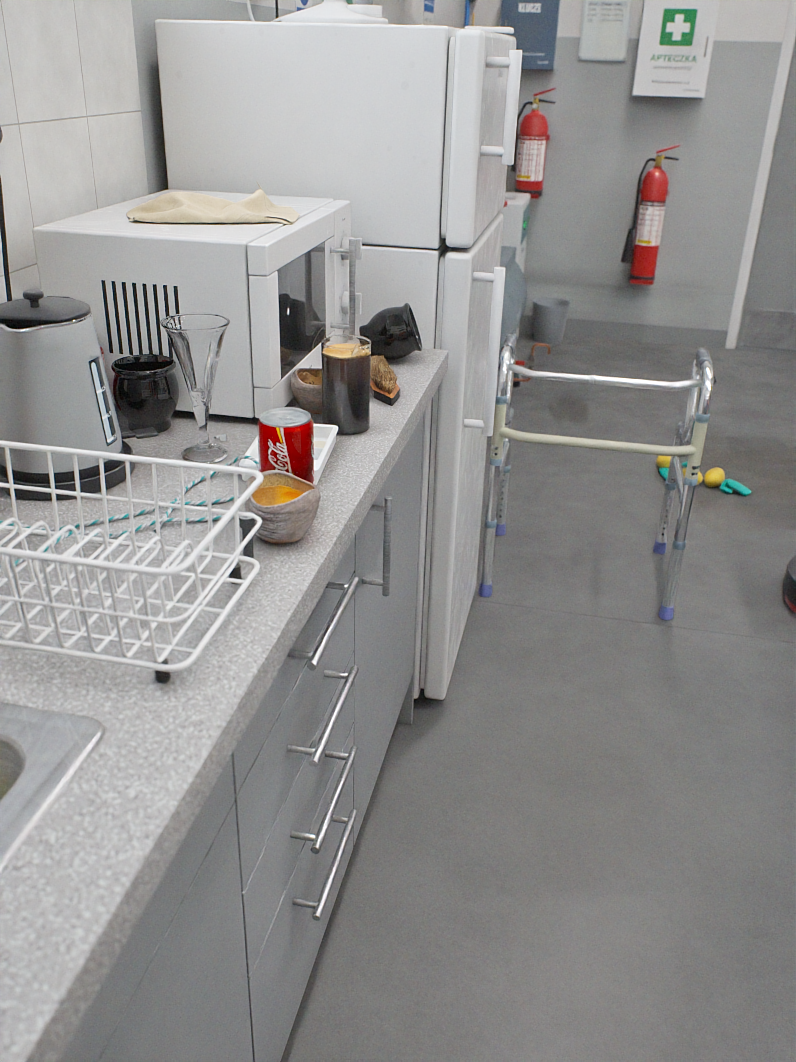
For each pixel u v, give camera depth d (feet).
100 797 2.314
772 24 14.600
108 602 2.981
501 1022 5.004
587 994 5.166
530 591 9.044
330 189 5.719
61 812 2.265
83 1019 2.227
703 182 15.787
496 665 7.932
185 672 2.785
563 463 11.917
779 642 8.357
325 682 4.246
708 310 16.676
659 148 15.702
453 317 5.906
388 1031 4.941
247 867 3.395
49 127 4.742
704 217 16.021
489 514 8.550
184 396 4.618
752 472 11.811
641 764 6.864
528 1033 4.951
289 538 3.480
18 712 2.579
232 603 2.990
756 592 9.136
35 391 3.658
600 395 14.361
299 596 3.189
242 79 5.547
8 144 4.436
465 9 15.265
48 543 2.809
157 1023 2.702
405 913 5.622
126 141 5.509
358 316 6.035
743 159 15.508
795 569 8.898
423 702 7.454
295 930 4.245
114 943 2.036
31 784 2.337
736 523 10.493
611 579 9.292
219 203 4.879
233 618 3.056
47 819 2.244
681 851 6.118
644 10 14.482
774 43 14.704
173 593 2.988
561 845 6.138
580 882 5.867
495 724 7.232
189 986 2.934
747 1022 5.040
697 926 5.591
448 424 6.231
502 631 8.403
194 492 3.913
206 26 5.460
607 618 8.643
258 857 3.519
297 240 4.615
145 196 5.403
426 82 5.341
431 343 6.013
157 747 2.484
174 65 5.594
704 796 6.582
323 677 4.196
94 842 2.183
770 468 11.943
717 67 15.010
